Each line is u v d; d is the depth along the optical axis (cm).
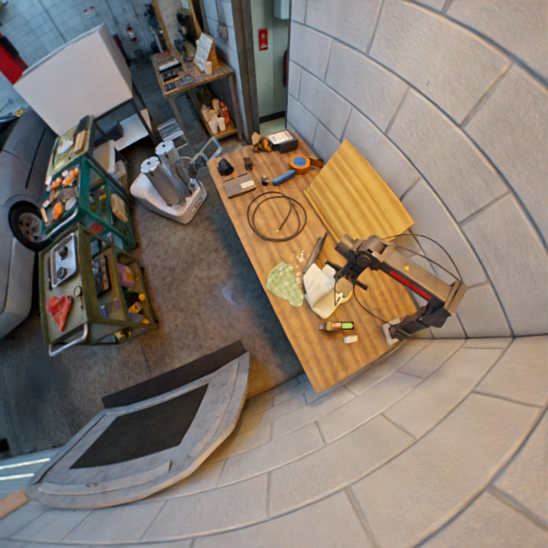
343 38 46.8
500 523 9.2
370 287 85.7
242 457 63.3
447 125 37.9
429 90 36.3
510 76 18.2
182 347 161.8
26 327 161.4
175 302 172.4
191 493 46.7
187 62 153.7
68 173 117.2
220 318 168.8
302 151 107.4
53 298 88.3
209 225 192.7
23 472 66.8
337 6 38.7
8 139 129.8
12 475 61.2
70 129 134.6
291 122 113.2
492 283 44.1
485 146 31.6
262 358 159.8
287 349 161.7
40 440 123.6
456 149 39.2
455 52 24.4
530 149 22.2
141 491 46.3
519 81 17.3
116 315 122.2
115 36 254.7
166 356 159.3
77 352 157.0
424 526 15.3
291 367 157.6
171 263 182.4
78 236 97.3
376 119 58.9
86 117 135.5
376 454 37.7
